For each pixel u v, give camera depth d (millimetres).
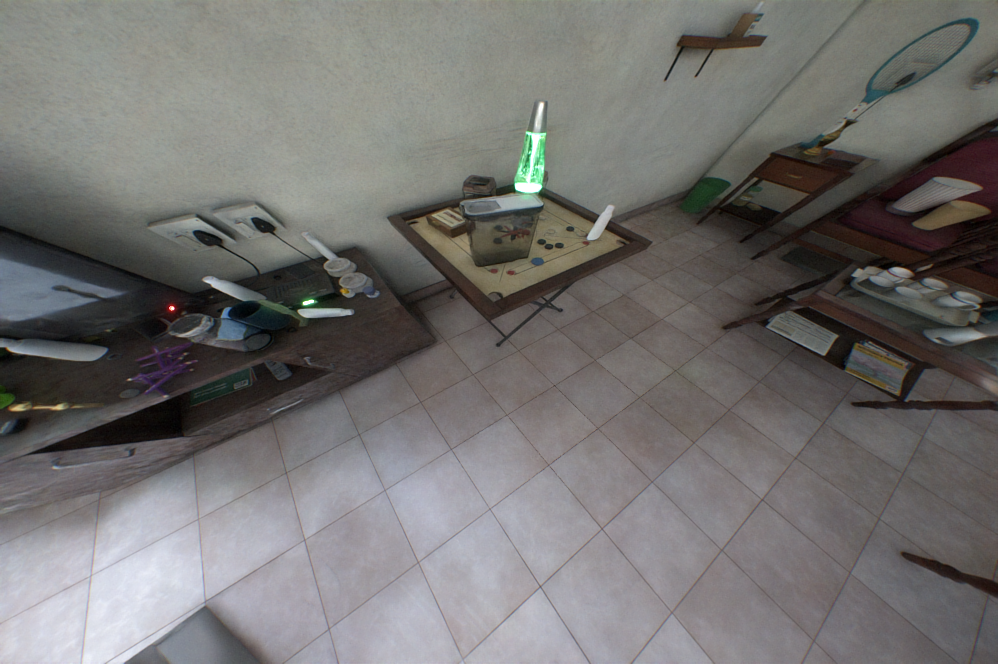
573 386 1064
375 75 509
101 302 501
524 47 598
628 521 788
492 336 1217
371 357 893
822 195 1541
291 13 397
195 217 543
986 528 792
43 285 434
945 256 1056
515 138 803
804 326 1099
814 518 801
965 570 732
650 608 675
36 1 301
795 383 1090
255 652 619
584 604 677
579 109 831
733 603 683
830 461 903
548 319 1288
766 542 763
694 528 780
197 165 491
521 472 866
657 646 635
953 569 671
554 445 921
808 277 1526
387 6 440
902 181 1213
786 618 668
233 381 801
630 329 1257
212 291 703
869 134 1288
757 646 638
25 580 688
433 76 558
